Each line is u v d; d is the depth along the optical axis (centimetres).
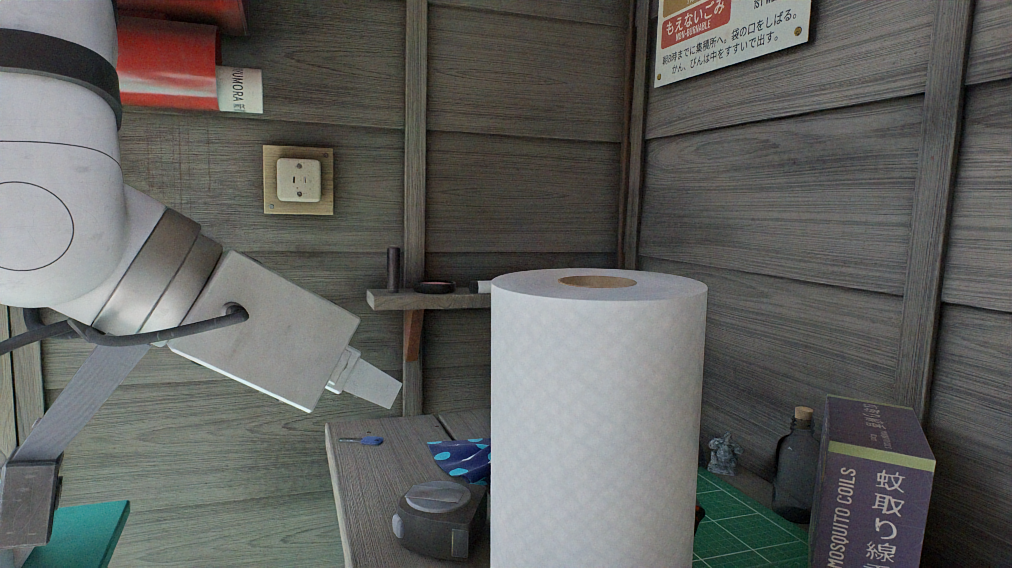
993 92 46.7
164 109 75.8
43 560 41.8
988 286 46.7
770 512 58.2
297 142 81.5
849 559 42.6
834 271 59.8
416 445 73.0
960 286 48.6
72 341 76.0
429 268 89.0
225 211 79.5
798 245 64.0
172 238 34.1
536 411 33.4
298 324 36.0
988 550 47.5
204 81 67.3
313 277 84.2
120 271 32.3
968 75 47.8
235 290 34.3
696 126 79.4
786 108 65.1
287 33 79.4
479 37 87.1
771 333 68.2
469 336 91.7
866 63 56.3
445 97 86.3
